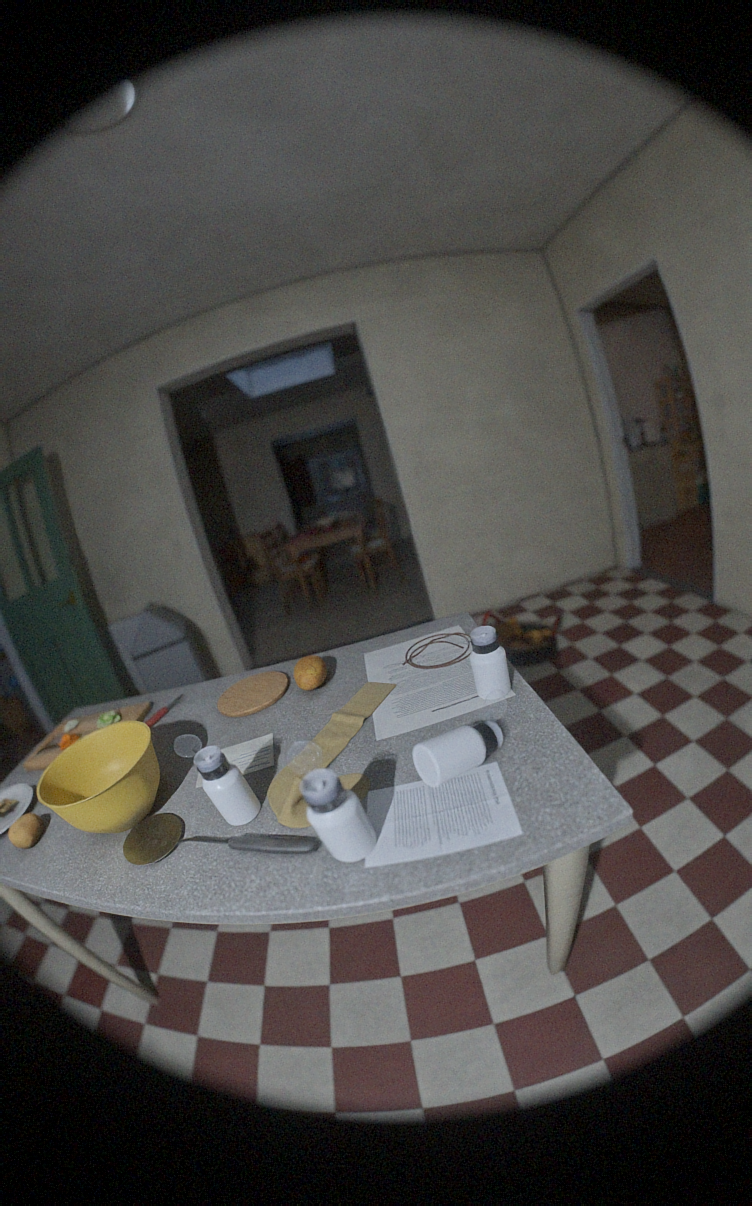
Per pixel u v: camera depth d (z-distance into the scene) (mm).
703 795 854
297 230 1611
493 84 679
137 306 1719
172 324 2140
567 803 356
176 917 285
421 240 2020
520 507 2737
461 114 877
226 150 843
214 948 723
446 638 864
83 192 684
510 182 1423
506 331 2441
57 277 1067
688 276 1250
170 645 1972
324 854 368
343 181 1276
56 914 704
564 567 2883
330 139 954
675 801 891
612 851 831
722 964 340
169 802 486
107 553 2440
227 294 2060
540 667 1945
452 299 2349
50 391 2080
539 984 517
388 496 6535
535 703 553
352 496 10998
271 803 466
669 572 2502
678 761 1035
